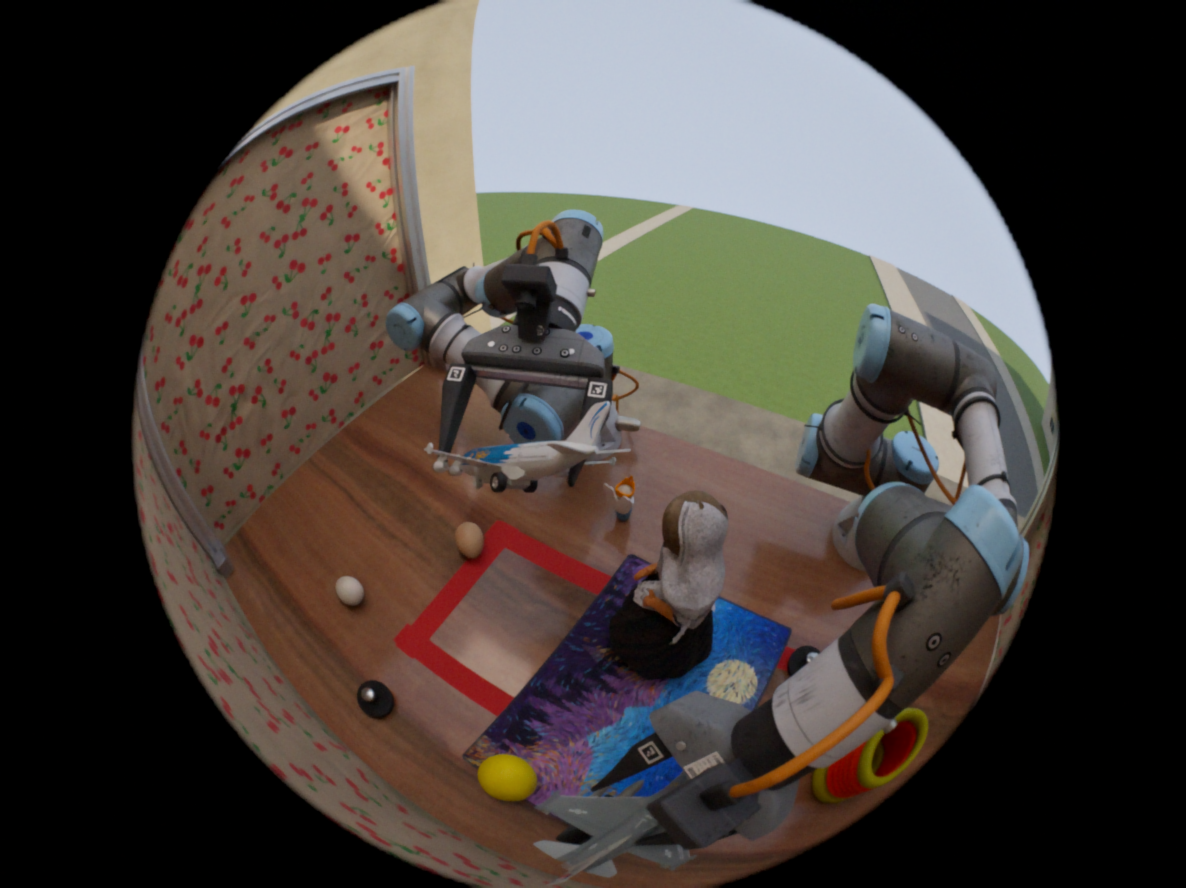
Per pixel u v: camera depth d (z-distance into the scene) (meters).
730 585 0.568
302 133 0.420
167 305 0.302
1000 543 0.093
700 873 0.225
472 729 0.413
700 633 0.421
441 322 0.578
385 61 0.928
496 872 0.188
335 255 0.659
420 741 0.389
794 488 0.697
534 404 0.553
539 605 0.551
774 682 0.451
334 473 0.725
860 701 0.120
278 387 0.641
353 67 0.794
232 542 0.575
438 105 1.391
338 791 0.190
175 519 0.370
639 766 0.197
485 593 0.562
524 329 0.349
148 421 0.301
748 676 0.459
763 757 0.141
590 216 0.425
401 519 0.653
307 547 0.595
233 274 0.453
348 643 0.480
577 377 0.357
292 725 0.259
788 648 0.485
